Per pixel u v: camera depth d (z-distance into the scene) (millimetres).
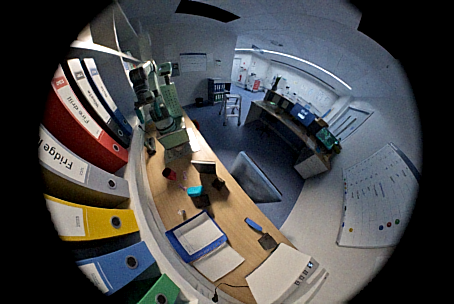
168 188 501
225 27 764
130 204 92
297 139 1842
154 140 694
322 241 243
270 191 420
